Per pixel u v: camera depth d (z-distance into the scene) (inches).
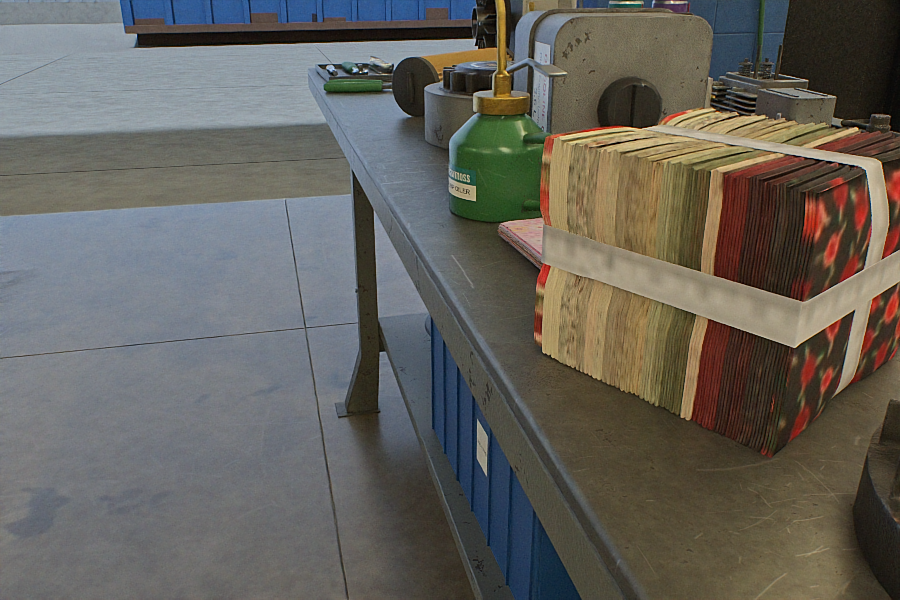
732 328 13.07
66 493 65.14
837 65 166.04
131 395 80.42
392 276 112.43
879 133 15.45
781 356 12.50
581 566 12.21
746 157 13.42
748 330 12.80
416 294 106.04
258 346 91.10
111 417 76.40
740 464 12.86
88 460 69.59
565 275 15.63
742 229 12.33
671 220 13.29
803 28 160.86
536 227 23.42
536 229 23.22
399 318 75.66
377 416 76.55
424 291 23.26
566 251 15.39
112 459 69.74
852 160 13.45
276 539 59.79
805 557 10.79
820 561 10.72
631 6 55.09
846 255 12.61
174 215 141.36
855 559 10.75
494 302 19.27
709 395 13.67
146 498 64.51
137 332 94.72
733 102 44.11
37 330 95.27
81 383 82.81
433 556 58.03
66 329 95.53
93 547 58.96
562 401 14.77
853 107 170.93
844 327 13.66
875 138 14.84
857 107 171.18
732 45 128.29
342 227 134.52
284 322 97.44
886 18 164.60
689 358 13.74
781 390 12.55
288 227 134.53
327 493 65.12
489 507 44.06
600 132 15.34
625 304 14.59
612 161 13.88
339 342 92.09
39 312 100.39
